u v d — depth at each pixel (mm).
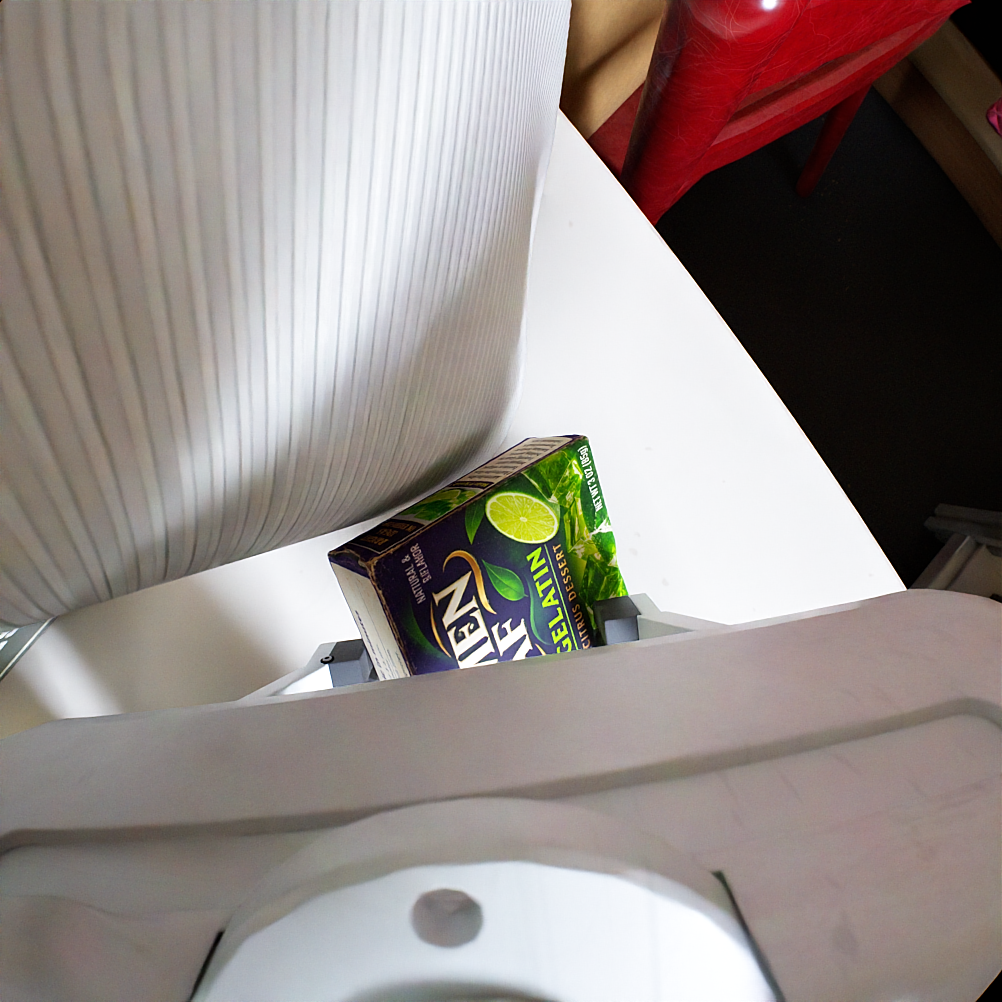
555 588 152
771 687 85
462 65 57
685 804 69
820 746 73
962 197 796
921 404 832
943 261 810
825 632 97
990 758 63
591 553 159
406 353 81
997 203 735
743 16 132
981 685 73
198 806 79
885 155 812
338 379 67
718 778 72
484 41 60
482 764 80
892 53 281
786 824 62
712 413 191
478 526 137
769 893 51
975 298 805
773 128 303
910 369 831
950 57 588
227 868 70
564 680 98
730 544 193
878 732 73
